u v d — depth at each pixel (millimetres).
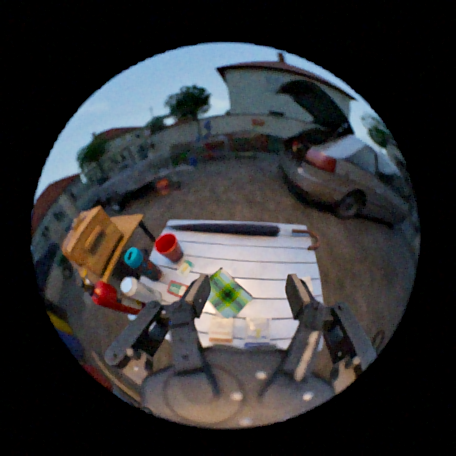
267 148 4021
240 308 353
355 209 1193
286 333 279
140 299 299
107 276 403
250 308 358
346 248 1106
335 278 921
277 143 3580
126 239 554
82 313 704
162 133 3954
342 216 1378
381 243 944
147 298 322
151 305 62
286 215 1593
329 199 1238
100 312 823
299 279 87
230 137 3884
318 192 1230
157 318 61
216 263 484
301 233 500
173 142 4407
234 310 350
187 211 1873
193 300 73
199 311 80
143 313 55
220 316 330
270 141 3587
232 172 2712
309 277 382
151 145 4244
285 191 1998
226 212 1746
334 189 1094
